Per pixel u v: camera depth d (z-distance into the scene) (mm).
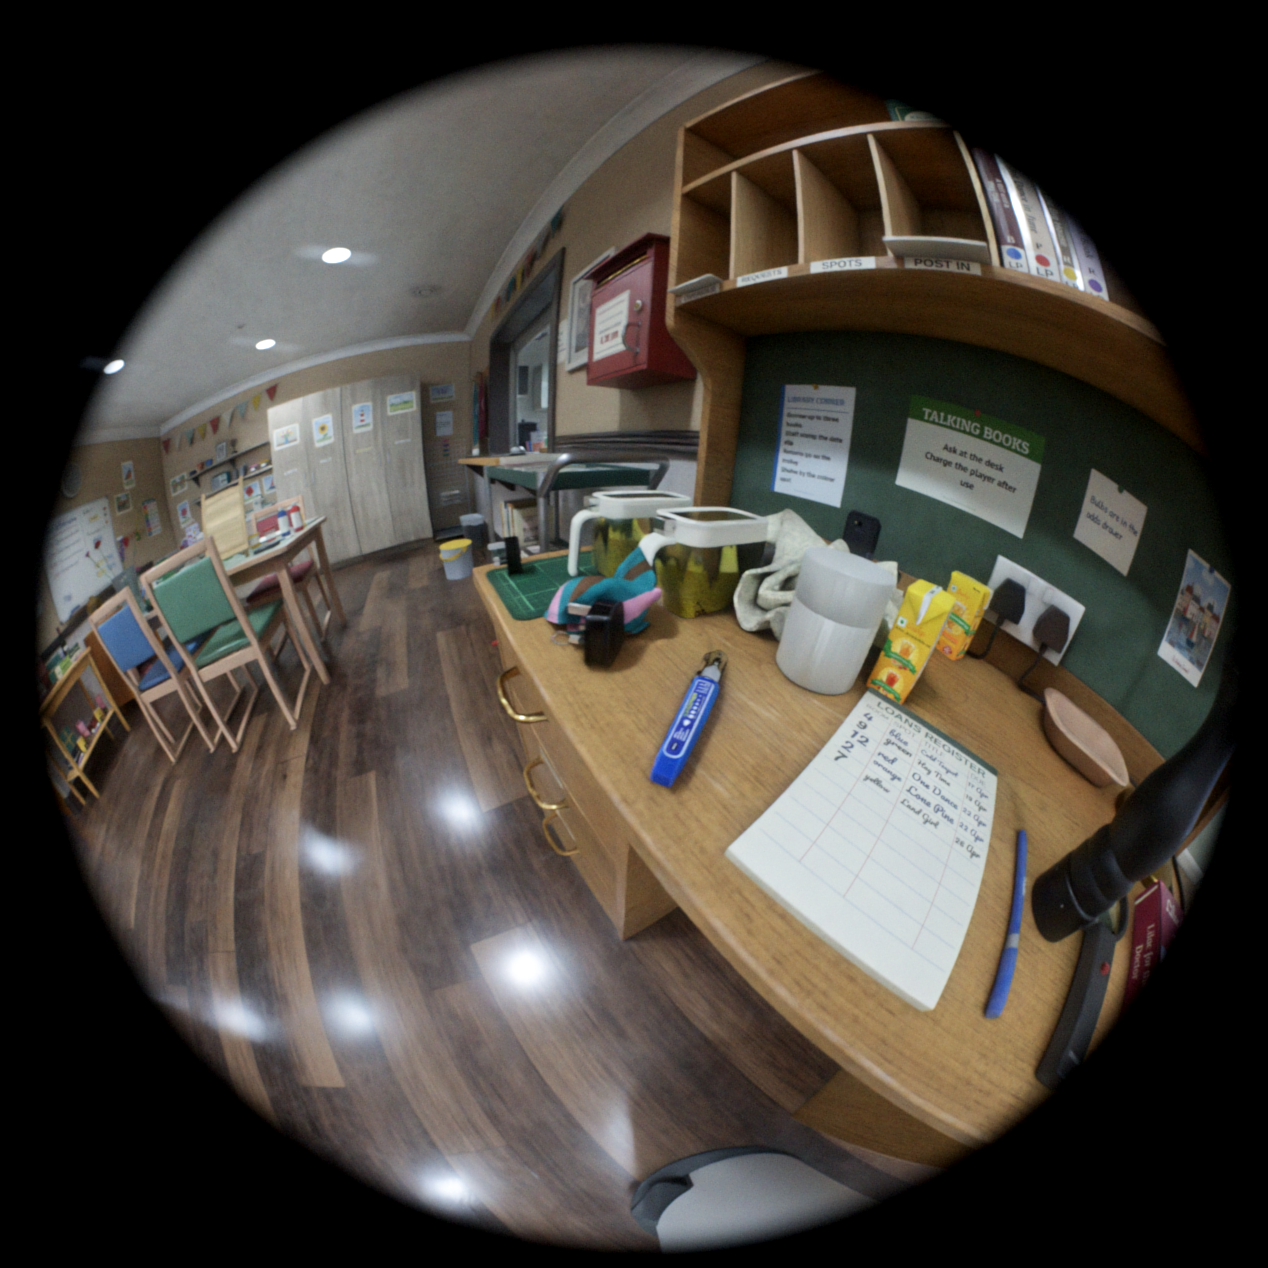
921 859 124
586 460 595
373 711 1153
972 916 89
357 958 405
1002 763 179
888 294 179
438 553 2907
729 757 206
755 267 277
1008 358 145
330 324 1133
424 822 809
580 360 967
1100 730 144
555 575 438
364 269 707
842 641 231
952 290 109
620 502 378
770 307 320
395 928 519
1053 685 229
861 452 405
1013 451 208
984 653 305
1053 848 97
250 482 1725
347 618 1792
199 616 518
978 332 147
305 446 1794
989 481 256
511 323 1541
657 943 612
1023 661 271
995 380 181
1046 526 203
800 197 128
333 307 931
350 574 2501
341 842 666
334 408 1800
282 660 1338
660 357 572
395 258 750
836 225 166
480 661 1509
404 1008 347
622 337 535
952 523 325
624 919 446
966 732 216
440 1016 363
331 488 2191
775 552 418
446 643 1617
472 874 710
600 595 285
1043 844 104
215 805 516
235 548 722
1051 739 182
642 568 315
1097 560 144
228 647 693
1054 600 203
